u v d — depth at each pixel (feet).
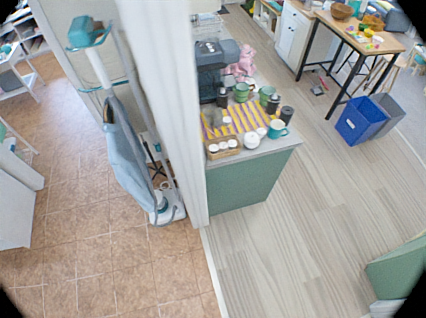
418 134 7.698
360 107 7.338
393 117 7.055
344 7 6.611
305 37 8.052
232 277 5.371
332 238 5.779
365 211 6.143
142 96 4.224
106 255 5.732
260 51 10.905
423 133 7.722
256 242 5.832
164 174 6.820
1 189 5.278
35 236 6.011
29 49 11.462
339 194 6.493
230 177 4.411
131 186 3.193
